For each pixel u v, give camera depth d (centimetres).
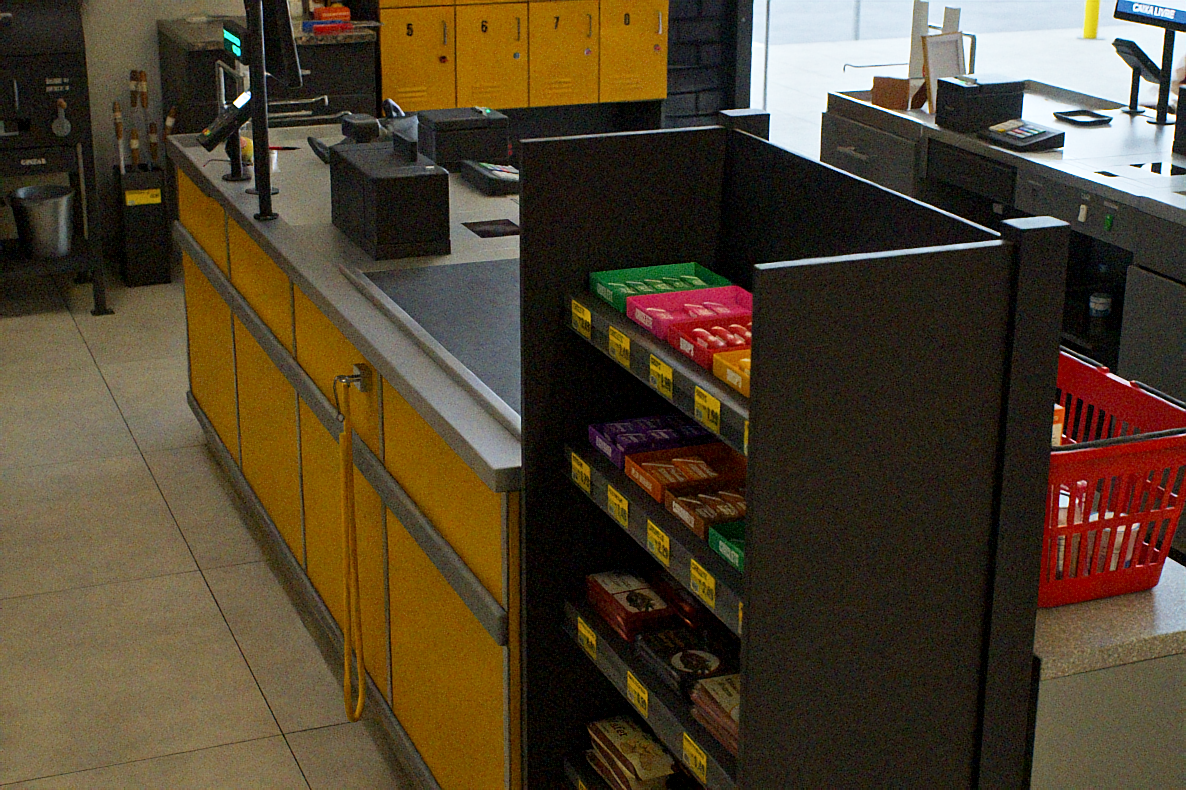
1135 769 230.9
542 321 261.0
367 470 341.7
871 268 195.3
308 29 685.6
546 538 271.6
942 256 198.1
